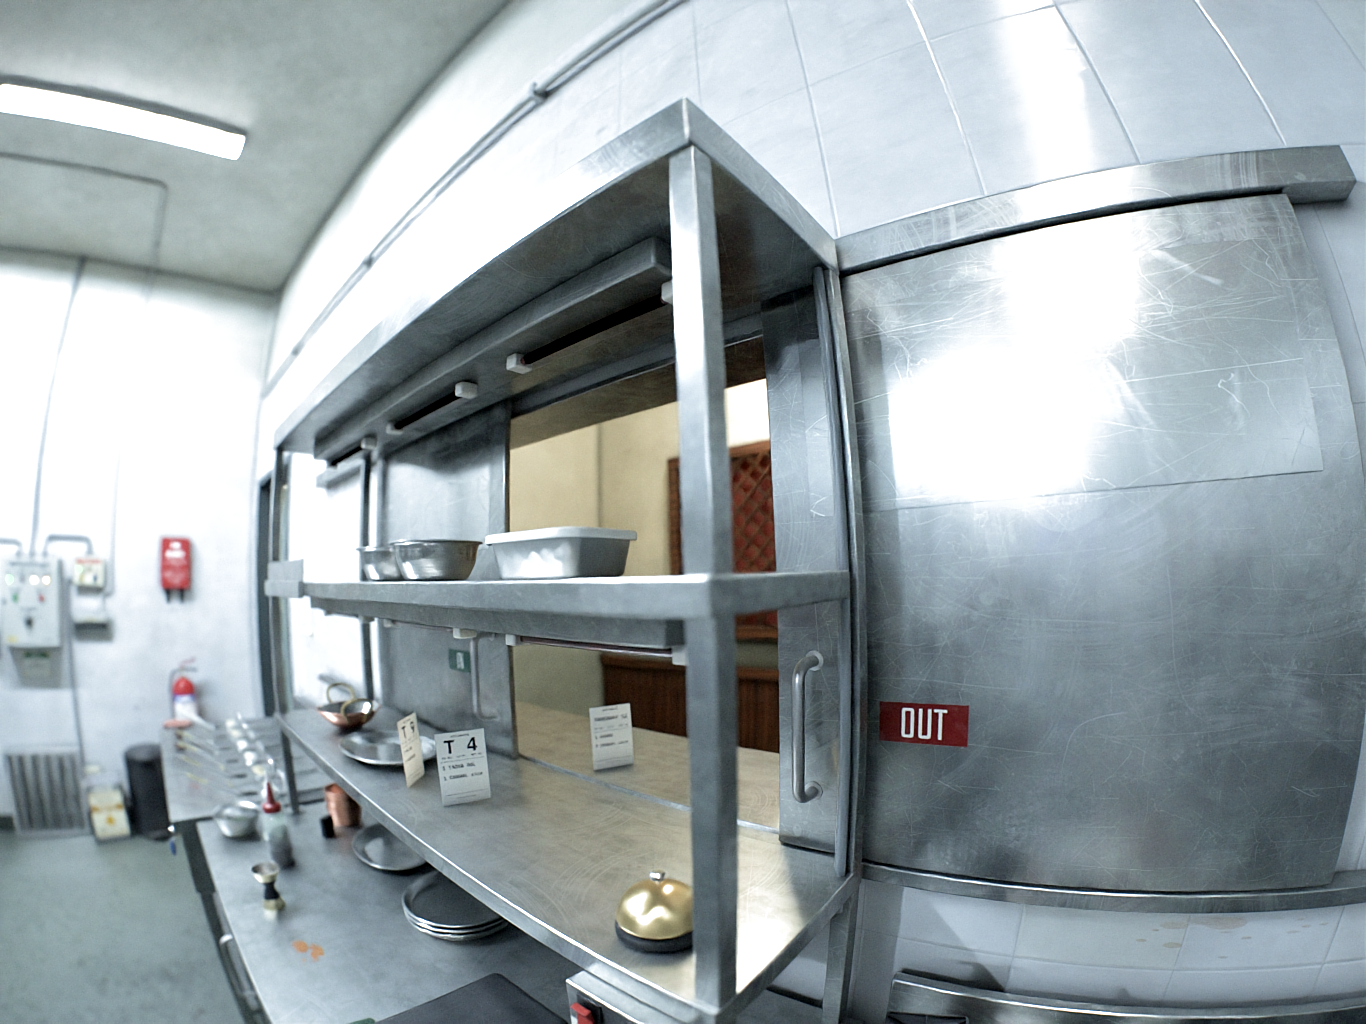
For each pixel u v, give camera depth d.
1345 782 0.249
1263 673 0.327
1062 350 0.465
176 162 1.671
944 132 0.561
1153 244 0.393
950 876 0.507
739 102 0.765
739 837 0.657
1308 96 0.243
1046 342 0.475
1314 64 0.220
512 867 0.575
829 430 0.587
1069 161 0.466
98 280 2.125
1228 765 0.339
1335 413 0.280
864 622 0.571
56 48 0.749
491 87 1.339
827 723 0.619
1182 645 0.385
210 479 2.815
